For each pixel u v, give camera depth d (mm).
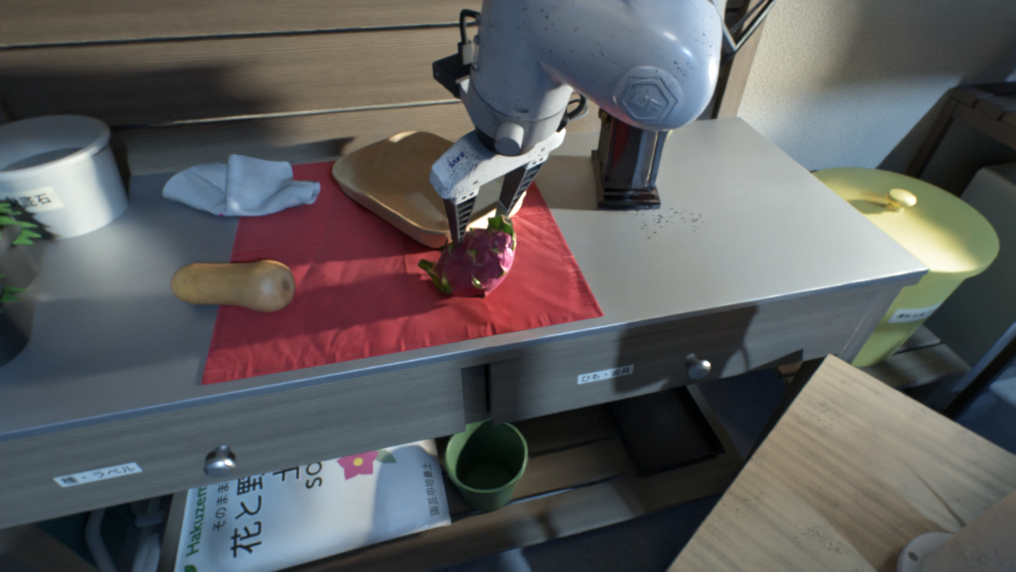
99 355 552
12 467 521
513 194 542
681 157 898
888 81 1128
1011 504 417
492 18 320
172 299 616
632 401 1252
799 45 1017
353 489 1003
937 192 1109
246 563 923
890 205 1044
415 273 660
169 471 585
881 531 546
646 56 293
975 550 442
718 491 1097
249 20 730
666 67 294
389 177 816
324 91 816
